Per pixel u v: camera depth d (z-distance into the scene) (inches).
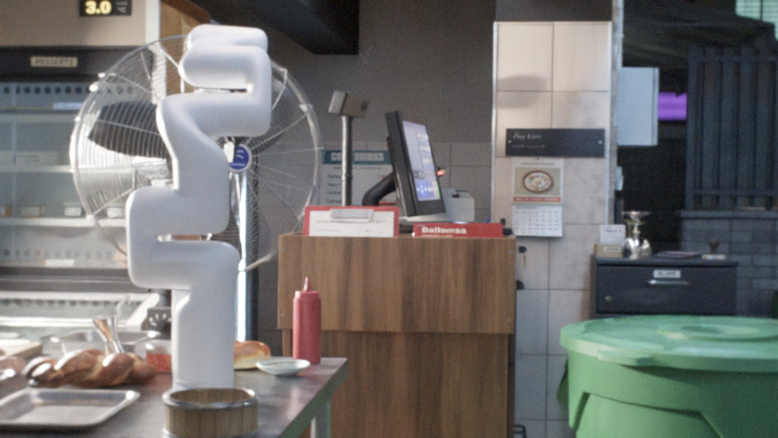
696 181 239.12
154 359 83.17
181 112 70.43
